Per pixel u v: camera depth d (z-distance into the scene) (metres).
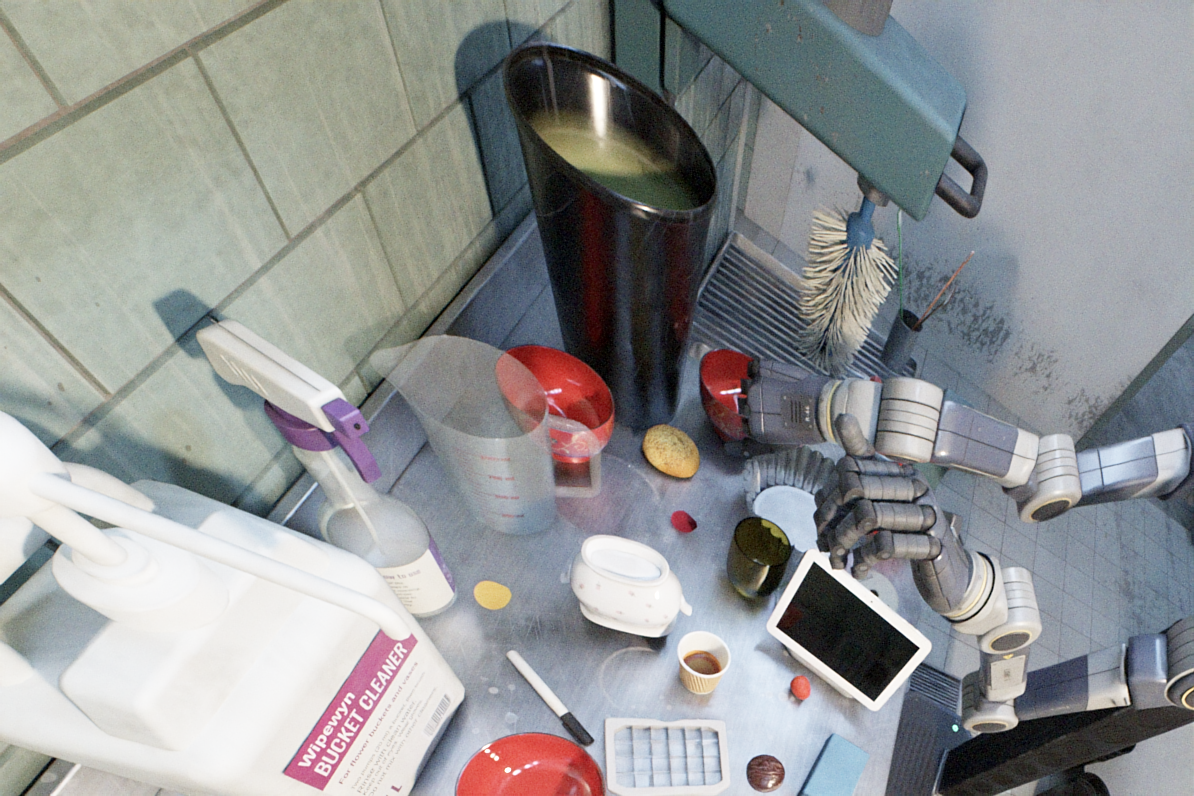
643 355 0.596
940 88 0.663
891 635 0.629
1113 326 2.269
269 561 0.214
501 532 0.582
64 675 0.239
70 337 0.295
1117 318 2.240
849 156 0.686
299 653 0.310
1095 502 0.757
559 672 0.572
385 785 0.431
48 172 0.267
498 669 0.546
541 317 0.672
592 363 0.607
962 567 0.397
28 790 0.347
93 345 0.305
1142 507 3.026
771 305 1.469
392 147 0.438
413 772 0.467
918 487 0.338
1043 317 2.287
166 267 0.324
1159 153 1.798
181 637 0.259
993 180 1.934
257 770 0.302
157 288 0.324
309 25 0.353
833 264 0.809
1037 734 1.152
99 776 0.369
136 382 0.330
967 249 2.128
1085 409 2.600
